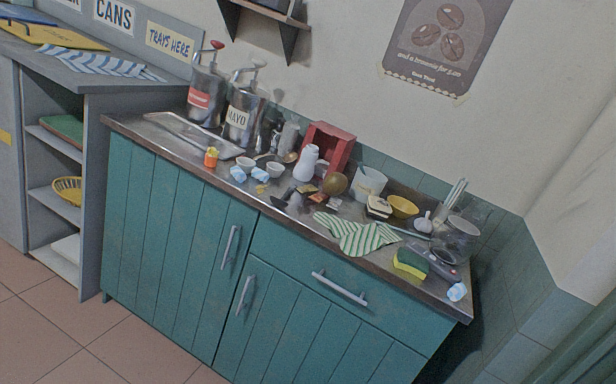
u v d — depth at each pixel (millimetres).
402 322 893
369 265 846
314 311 999
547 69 965
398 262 845
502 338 844
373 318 925
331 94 1230
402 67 1108
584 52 923
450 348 1146
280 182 1060
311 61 1222
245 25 1278
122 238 1251
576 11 904
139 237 1210
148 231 1181
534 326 773
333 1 1132
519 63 986
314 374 1077
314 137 1233
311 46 1205
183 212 1086
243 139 1187
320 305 983
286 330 1067
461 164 1130
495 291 1024
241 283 1081
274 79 1298
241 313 1123
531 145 1036
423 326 873
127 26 1475
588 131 958
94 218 1283
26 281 1439
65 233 1583
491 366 844
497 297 990
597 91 937
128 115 1111
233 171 964
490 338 905
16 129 1203
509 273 993
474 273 1225
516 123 1034
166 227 1139
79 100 1347
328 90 1230
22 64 1118
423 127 1142
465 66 1039
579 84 947
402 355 925
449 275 876
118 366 1269
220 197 1007
